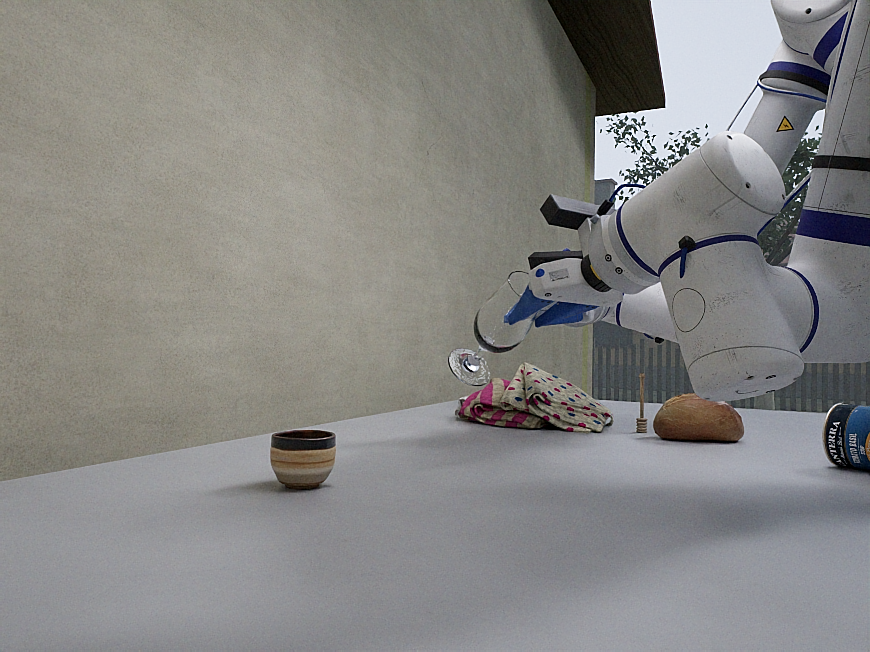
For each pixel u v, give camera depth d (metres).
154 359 1.043
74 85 0.915
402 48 1.807
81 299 0.926
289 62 1.353
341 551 0.493
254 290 1.258
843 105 0.631
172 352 1.076
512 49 2.686
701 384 0.604
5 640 0.339
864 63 0.612
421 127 1.918
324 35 1.467
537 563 0.475
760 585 0.440
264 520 0.572
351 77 1.570
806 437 1.176
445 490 0.701
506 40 2.616
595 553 0.501
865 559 0.499
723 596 0.420
